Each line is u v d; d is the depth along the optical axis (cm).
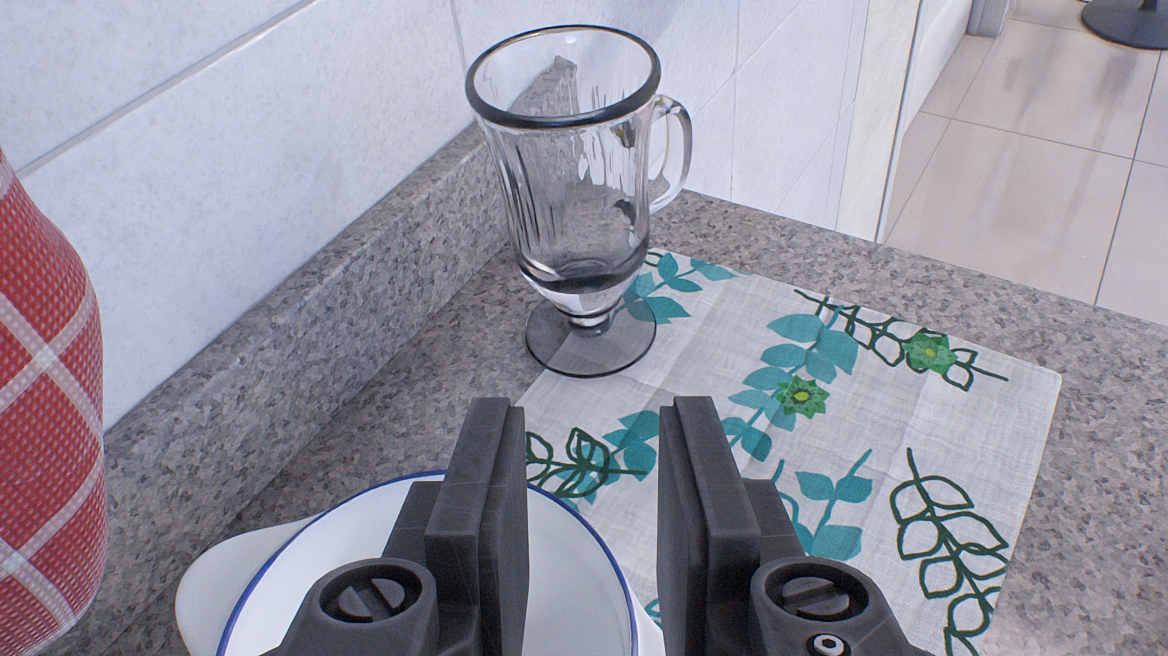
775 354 41.6
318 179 38.0
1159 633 30.4
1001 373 39.5
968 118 213.0
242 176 34.4
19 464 16.7
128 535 32.6
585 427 39.4
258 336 35.4
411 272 42.6
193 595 27.8
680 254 47.5
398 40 39.5
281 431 38.2
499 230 48.3
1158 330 40.6
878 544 33.9
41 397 16.9
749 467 37.0
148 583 34.2
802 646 7.1
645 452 38.1
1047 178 193.5
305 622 7.5
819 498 35.7
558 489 37.1
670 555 10.5
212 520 36.2
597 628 29.9
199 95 31.5
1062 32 239.9
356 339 40.6
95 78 27.9
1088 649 30.3
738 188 88.0
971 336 41.4
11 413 16.4
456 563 8.5
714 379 40.7
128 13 28.2
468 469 9.8
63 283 17.4
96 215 29.6
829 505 35.4
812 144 107.3
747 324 43.1
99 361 18.7
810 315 43.2
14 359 16.3
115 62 28.4
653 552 34.5
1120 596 31.6
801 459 37.1
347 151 39.0
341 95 37.6
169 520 34.2
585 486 37.1
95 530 18.8
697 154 75.4
